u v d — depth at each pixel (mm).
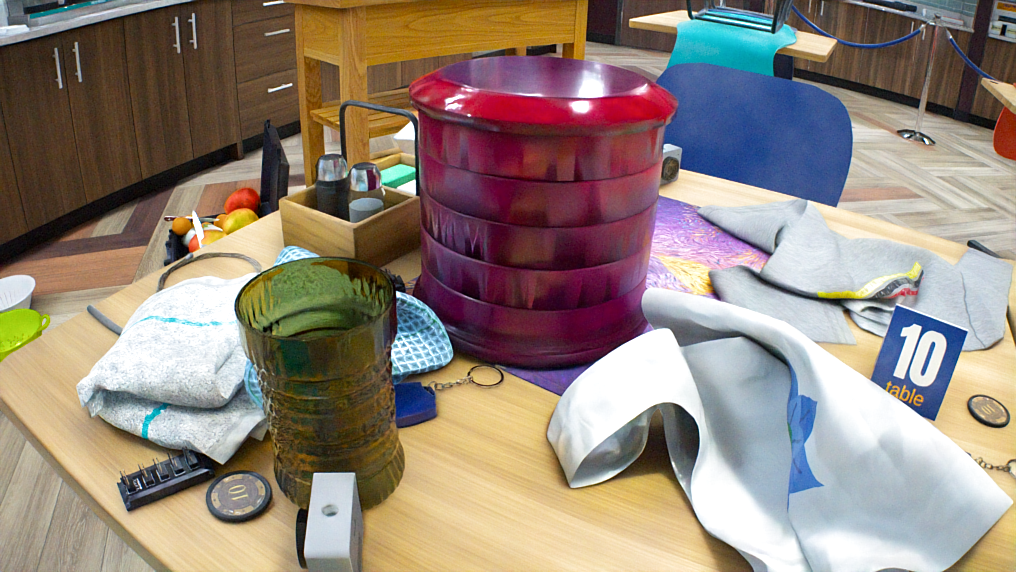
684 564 317
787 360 367
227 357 416
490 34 2378
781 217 632
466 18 2282
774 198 776
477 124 388
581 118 381
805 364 333
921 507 273
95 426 382
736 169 1225
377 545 325
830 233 624
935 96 5050
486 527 340
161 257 2203
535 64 483
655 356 374
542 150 392
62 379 421
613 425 353
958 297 533
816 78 5650
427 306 458
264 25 2964
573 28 2623
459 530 337
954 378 453
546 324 450
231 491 345
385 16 2078
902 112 4949
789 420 362
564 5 2543
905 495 279
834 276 541
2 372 420
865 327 514
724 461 382
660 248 637
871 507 300
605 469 376
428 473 373
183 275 566
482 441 399
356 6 1969
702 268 603
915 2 5345
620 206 424
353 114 2154
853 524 307
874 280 532
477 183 414
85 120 2264
